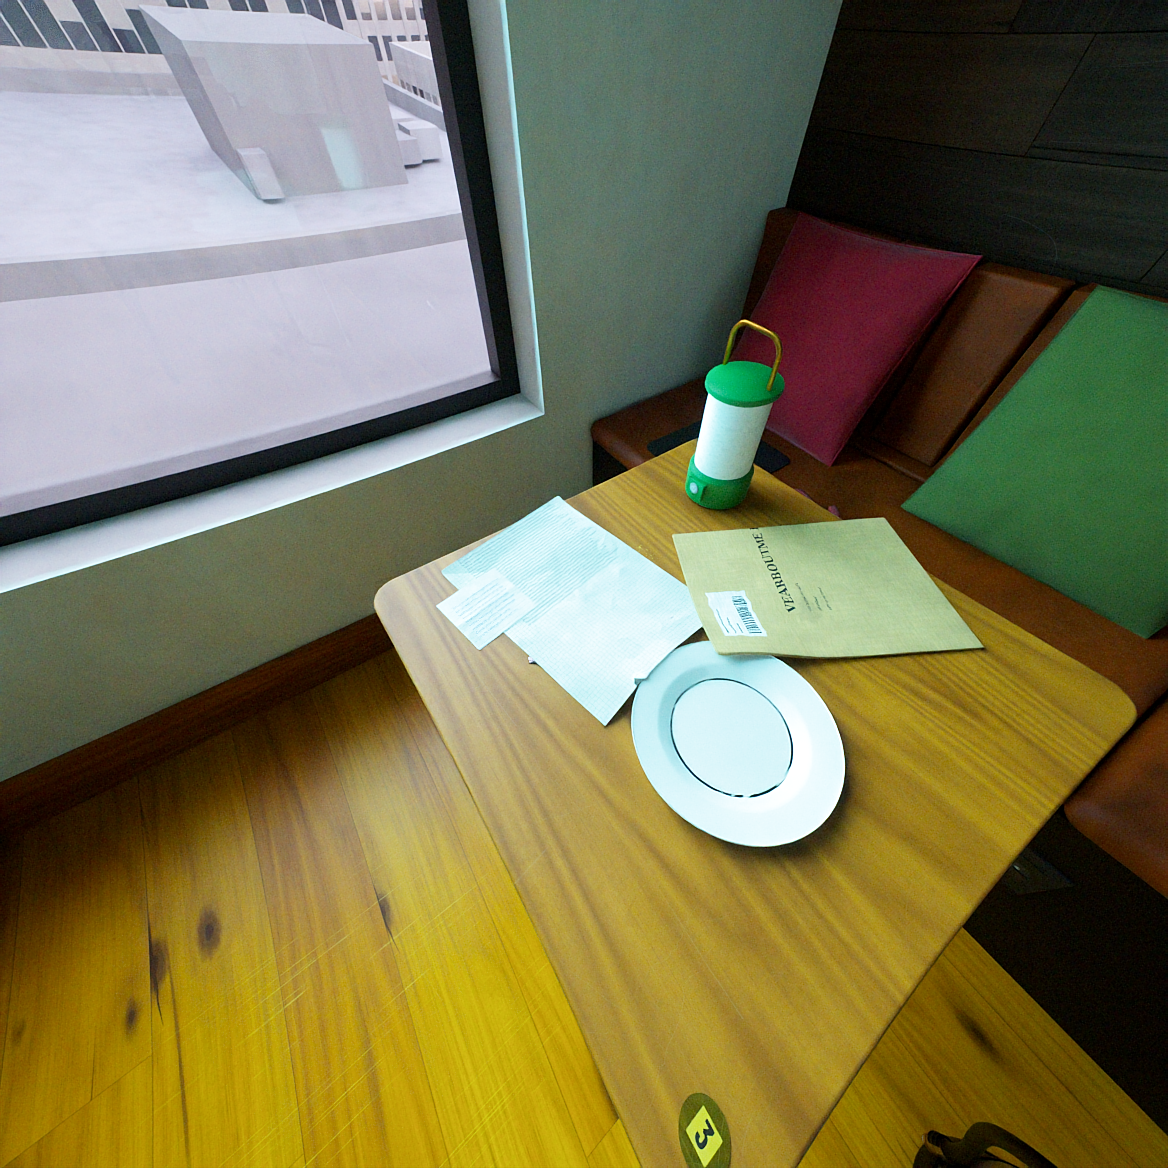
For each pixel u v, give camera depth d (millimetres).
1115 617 859
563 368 1153
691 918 389
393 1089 877
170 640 1041
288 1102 875
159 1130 867
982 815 441
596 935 382
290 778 1187
